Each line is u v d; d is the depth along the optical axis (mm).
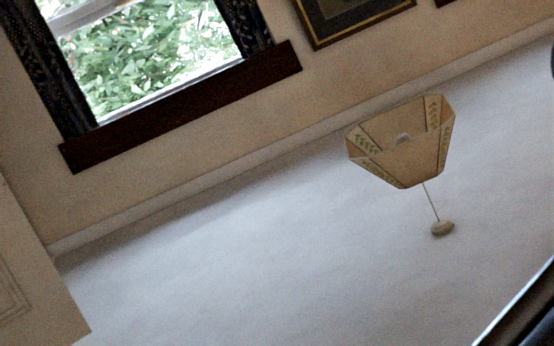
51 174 5625
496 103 4996
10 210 3098
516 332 69
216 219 5193
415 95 5583
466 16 5548
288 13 5470
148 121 5563
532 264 3560
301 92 5600
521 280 3499
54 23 5520
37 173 5617
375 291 3855
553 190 3970
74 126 5589
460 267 3748
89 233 5719
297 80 5579
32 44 5426
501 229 3870
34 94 5490
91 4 5506
